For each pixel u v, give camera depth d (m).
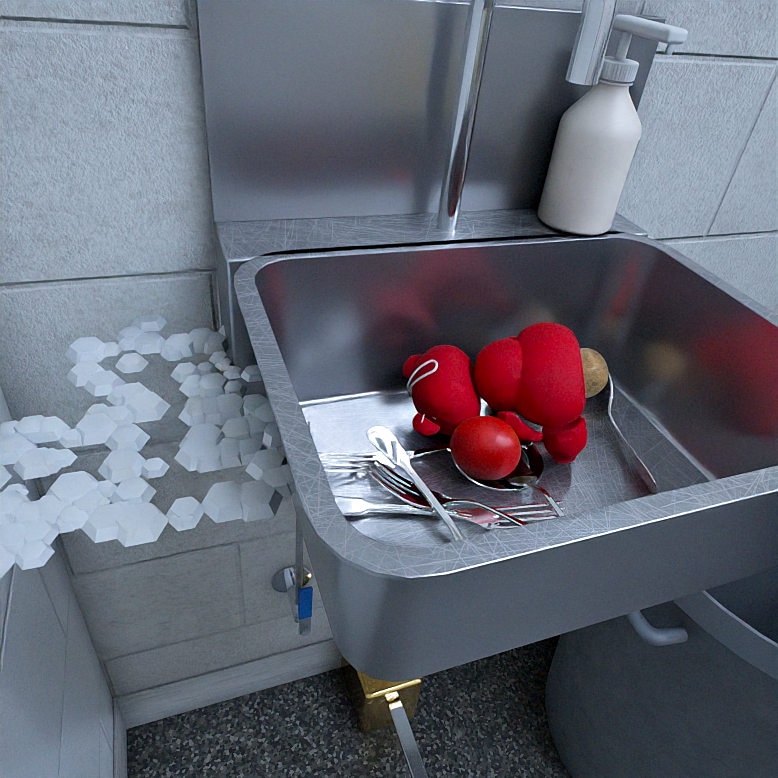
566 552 0.332
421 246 0.551
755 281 0.876
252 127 0.511
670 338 0.596
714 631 0.637
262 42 0.477
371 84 0.523
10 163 0.482
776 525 0.415
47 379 0.602
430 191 0.601
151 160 0.515
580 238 0.601
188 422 0.493
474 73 0.502
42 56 0.449
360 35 0.497
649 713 0.783
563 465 0.555
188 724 1.030
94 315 0.579
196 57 0.482
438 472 0.533
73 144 0.489
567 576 0.355
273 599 0.944
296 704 1.073
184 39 0.472
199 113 0.506
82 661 0.778
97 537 0.397
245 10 0.460
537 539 0.296
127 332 0.574
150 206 0.537
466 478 0.530
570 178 0.576
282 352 0.547
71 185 0.506
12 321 0.557
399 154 0.568
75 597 0.789
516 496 0.519
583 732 0.941
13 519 0.400
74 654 0.739
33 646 0.576
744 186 0.759
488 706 1.102
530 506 0.500
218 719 1.041
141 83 0.480
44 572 0.653
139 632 0.883
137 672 0.939
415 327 0.588
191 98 0.498
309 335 0.553
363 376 0.598
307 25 0.480
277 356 0.395
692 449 0.581
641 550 0.365
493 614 0.356
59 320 0.571
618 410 0.629
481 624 0.360
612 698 0.842
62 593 0.721
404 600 0.311
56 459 0.443
